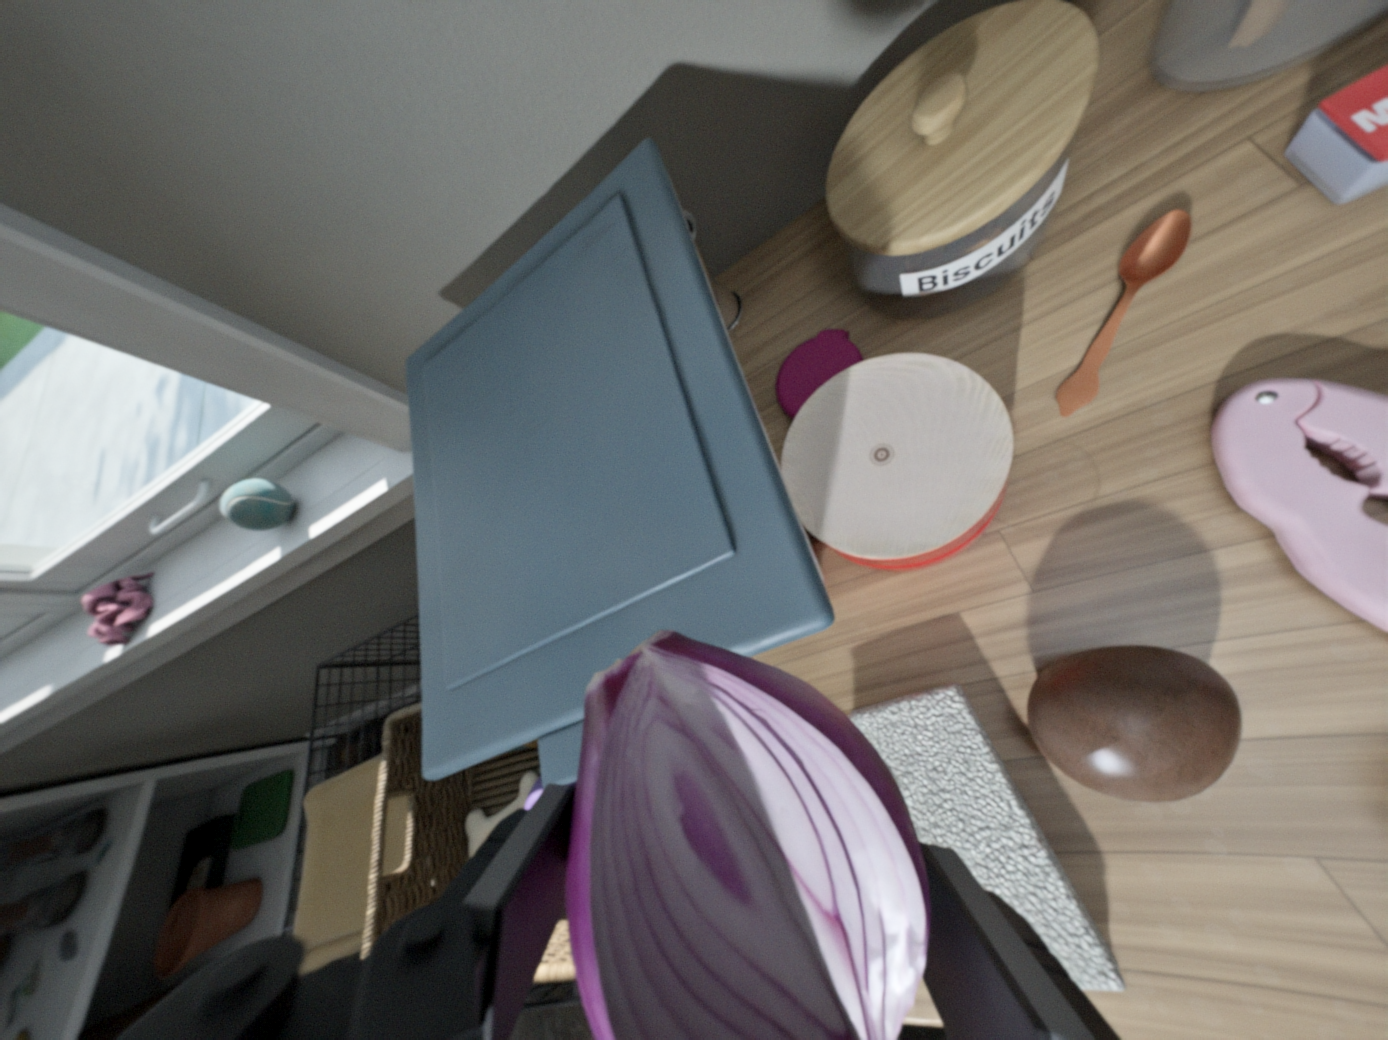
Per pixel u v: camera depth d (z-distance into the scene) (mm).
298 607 977
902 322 396
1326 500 264
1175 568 292
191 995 67
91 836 1704
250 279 418
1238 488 279
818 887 97
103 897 1622
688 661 107
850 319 418
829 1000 98
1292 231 307
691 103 374
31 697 966
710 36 346
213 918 1802
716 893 97
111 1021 1801
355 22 310
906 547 300
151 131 338
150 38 308
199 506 745
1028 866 273
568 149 379
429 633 309
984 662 320
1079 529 313
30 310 405
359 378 511
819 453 343
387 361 509
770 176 433
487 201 397
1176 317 318
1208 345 309
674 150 396
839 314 425
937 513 298
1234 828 266
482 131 359
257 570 729
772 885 102
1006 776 285
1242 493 278
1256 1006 257
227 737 1728
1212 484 293
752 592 208
